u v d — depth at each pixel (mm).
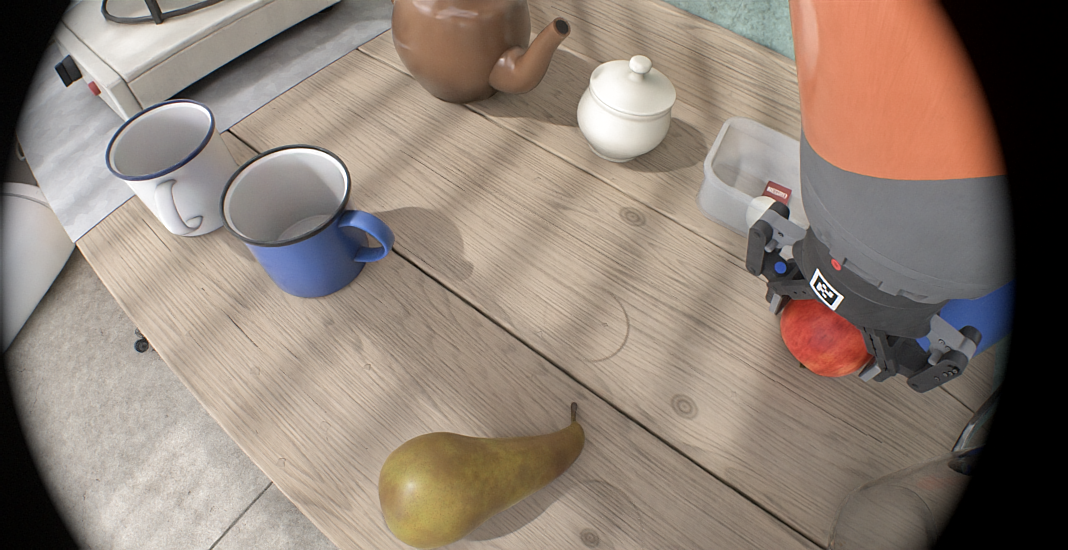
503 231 378
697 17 421
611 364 321
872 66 79
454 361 316
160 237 356
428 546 221
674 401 309
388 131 435
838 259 159
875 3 67
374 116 446
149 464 1005
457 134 438
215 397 291
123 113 396
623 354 325
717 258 376
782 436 298
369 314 331
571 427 282
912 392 318
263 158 306
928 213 99
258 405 291
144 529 923
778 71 399
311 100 456
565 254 369
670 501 274
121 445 1020
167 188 294
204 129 356
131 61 389
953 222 95
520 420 296
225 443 1052
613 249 375
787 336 313
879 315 182
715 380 318
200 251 351
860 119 94
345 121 440
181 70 423
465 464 229
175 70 418
